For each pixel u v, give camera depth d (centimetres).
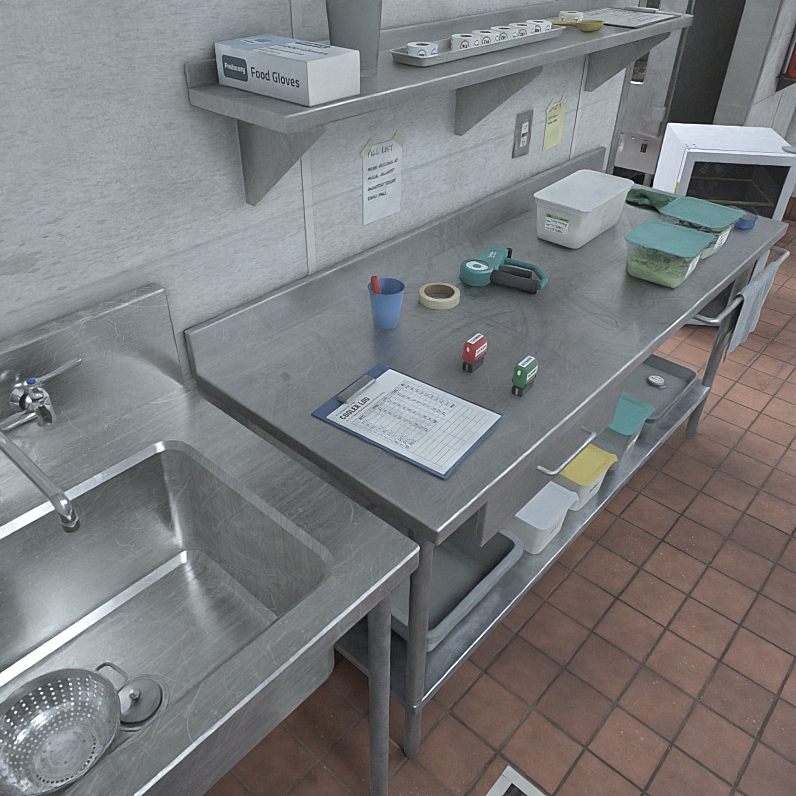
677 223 208.4
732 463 264.2
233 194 141.2
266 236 152.3
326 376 149.6
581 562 224.2
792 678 192.2
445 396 143.5
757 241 211.0
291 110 112.3
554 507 190.4
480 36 154.5
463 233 205.2
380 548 111.0
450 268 192.9
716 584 217.9
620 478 219.3
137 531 134.8
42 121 108.4
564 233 202.5
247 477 123.8
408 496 120.5
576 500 192.4
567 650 198.2
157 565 142.3
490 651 197.6
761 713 183.9
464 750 174.8
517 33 164.0
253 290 155.9
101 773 82.4
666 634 203.0
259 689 91.6
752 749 176.1
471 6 171.7
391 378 148.4
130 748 84.8
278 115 110.8
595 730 179.5
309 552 113.1
